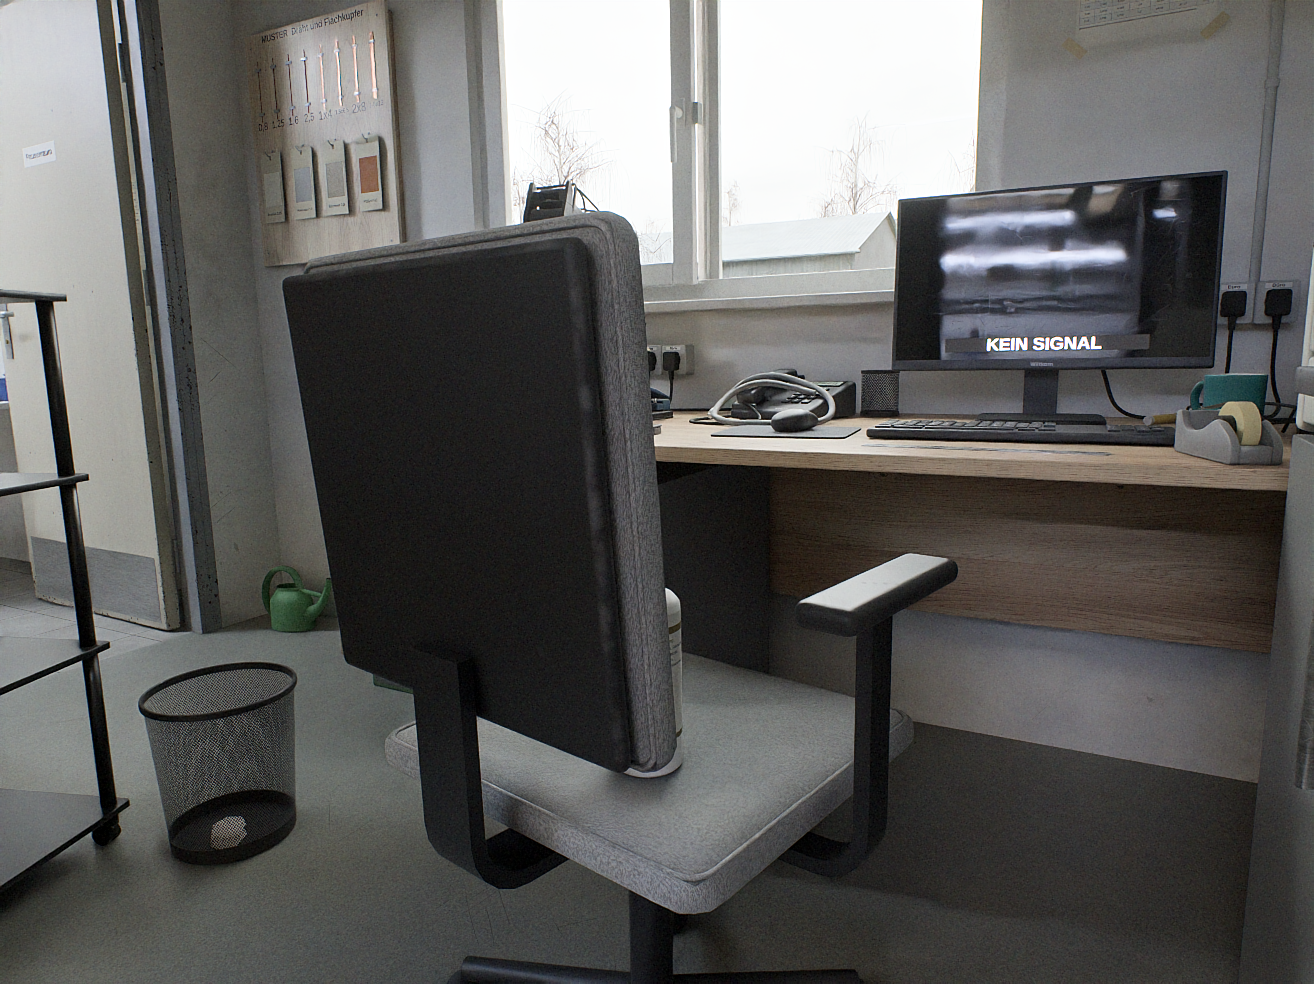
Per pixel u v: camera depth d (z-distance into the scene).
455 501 0.711
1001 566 1.717
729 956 1.261
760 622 1.915
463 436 0.685
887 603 0.733
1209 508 1.535
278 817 1.571
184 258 2.665
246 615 2.939
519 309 0.610
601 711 0.650
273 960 1.270
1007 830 1.576
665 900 0.710
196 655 2.595
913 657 2.023
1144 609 1.608
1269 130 1.546
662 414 1.866
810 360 2.033
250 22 2.729
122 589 2.911
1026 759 1.845
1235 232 1.612
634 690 0.659
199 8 2.667
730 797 0.811
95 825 1.517
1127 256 1.503
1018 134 1.758
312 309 0.789
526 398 0.626
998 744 1.918
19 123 2.810
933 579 0.807
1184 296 1.474
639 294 0.597
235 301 2.834
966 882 1.425
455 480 0.705
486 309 0.633
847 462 1.201
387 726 2.070
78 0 2.549
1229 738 1.740
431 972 1.239
